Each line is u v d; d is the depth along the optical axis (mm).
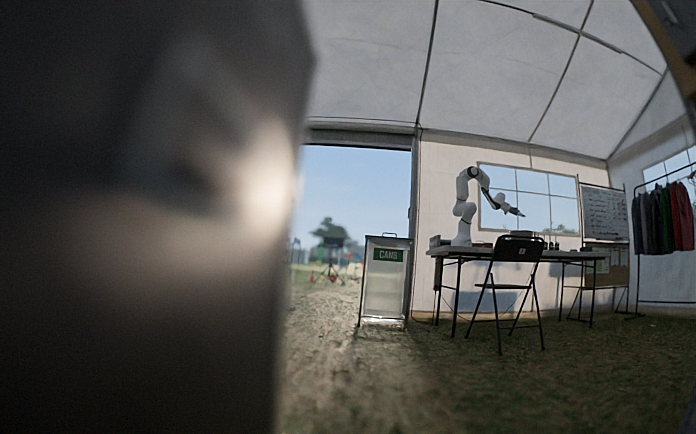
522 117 2760
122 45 95
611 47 1616
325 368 1251
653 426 307
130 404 106
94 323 94
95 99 88
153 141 135
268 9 257
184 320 176
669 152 1670
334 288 5953
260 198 319
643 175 2151
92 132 91
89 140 90
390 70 2599
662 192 1551
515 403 809
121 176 115
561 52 1965
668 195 1543
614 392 645
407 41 2302
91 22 70
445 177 3005
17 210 54
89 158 92
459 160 3036
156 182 142
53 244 73
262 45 264
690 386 354
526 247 1704
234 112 229
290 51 356
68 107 74
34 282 61
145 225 137
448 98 2779
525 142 3021
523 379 1038
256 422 305
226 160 227
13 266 51
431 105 2901
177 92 148
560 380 933
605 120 2428
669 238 1447
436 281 2586
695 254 1256
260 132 294
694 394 194
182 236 176
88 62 78
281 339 426
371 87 2802
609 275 2286
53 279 72
